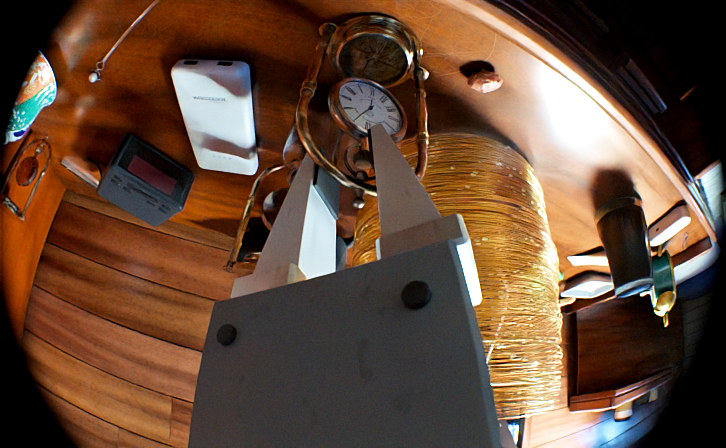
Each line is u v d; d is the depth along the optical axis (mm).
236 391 65
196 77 220
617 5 652
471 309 60
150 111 274
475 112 255
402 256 75
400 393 53
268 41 210
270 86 250
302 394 59
